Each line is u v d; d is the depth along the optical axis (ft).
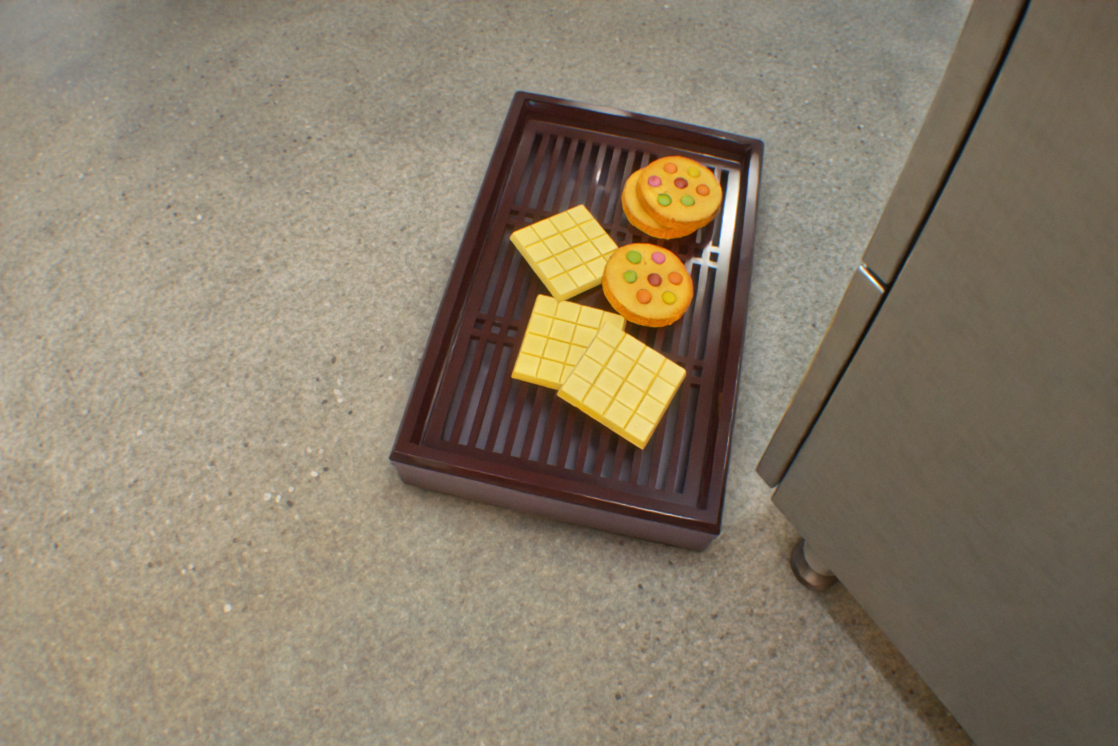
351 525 2.469
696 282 2.919
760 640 2.355
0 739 2.037
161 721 2.145
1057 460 1.261
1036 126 1.005
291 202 3.039
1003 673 1.643
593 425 2.644
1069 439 1.218
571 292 2.690
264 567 2.391
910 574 1.789
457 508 2.511
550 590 2.406
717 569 2.453
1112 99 0.872
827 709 2.260
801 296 2.930
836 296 2.938
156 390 2.647
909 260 1.353
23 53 3.519
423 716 2.217
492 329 2.794
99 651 2.223
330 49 3.459
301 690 2.228
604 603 2.394
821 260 3.011
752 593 2.422
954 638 1.750
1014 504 1.401
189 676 2.218
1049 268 1.106
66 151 3.165
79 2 3.706
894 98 3.476
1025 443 1.312
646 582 2.428
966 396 1.389
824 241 3.055
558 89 3.369
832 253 3.030
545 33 3.541
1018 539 1.430
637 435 2.467
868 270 1.482
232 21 3.563
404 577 2.403
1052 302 1.130
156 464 2.523
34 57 3.496
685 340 2.805
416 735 2.191
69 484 2.468
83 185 3.071
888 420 1.608
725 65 3.496
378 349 2.756
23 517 2.399
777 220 3.090
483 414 2.526
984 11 0.986
